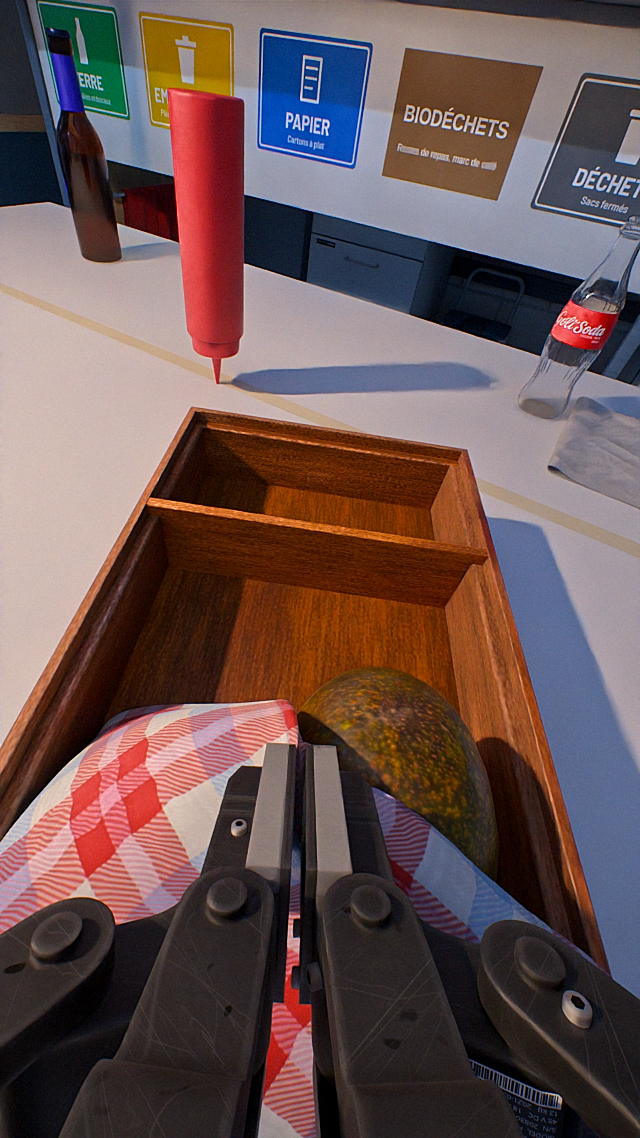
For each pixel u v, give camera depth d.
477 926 0.094
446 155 0.916
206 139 0.295
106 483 0.328
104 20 1.057
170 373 0.453
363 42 0.871
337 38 0.885
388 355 0.547
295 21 0.899
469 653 0.219
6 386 0.402
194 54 1.014
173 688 0.211
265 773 0.084
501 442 0.434
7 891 0.109
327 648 0.236
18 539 0.283
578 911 0.130
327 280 1.946
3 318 0.496
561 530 0.352
